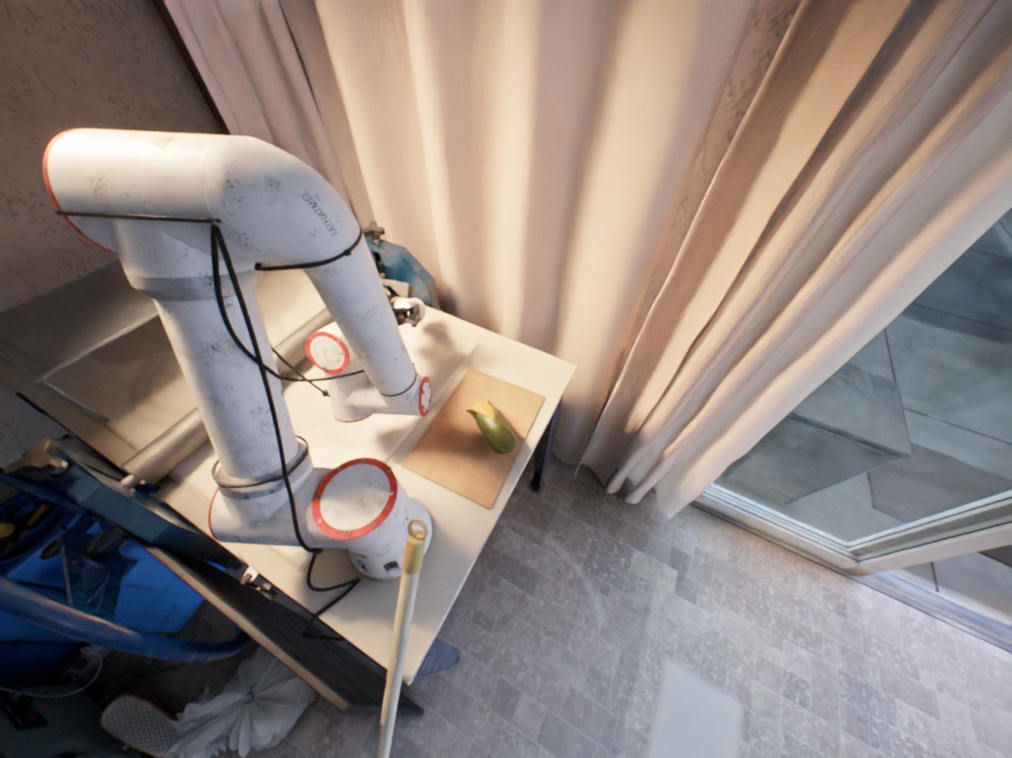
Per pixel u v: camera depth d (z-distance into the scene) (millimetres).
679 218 801
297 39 851
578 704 1189
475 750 1117
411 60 799
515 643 1286
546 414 844
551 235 910
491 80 748
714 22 501
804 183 585
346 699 488
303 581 620
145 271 341
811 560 1485
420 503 680
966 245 546
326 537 499
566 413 1399
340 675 648
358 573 630
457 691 1202
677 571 1444
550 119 690
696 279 824
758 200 637
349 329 470
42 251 1048
